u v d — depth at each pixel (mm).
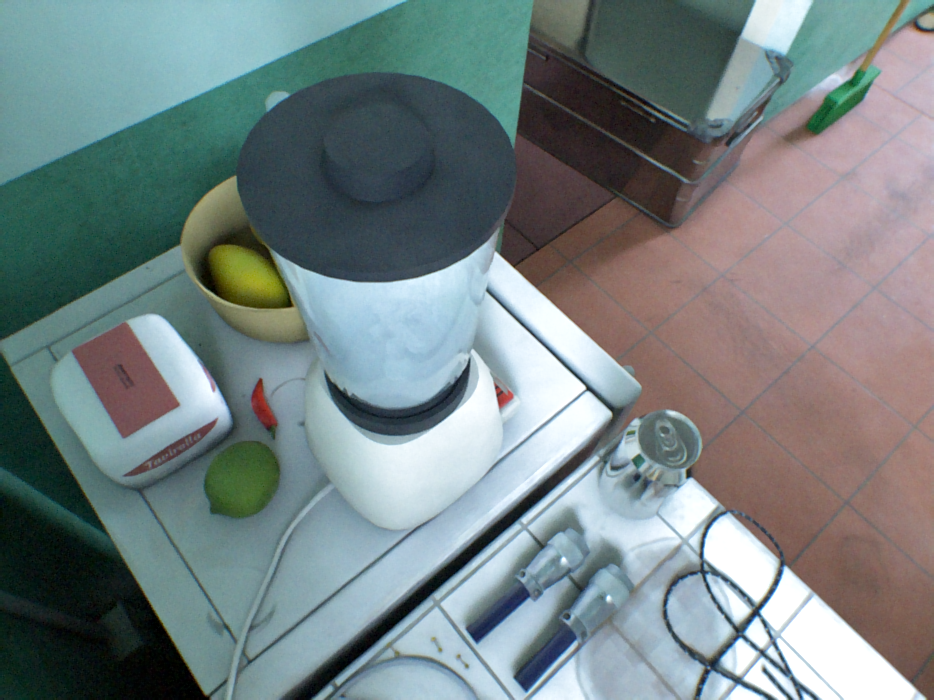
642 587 613
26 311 808
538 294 764
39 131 675
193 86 754
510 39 1059
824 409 1665
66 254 791
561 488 658
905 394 1695
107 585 1057
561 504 650
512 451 667
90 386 590
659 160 1811
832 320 1803
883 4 2179
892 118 2229
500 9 997
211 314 734
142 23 670
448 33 959
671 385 1684
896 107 2258
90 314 728
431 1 897
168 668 1064
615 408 704
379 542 615
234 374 697
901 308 1832
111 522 615
